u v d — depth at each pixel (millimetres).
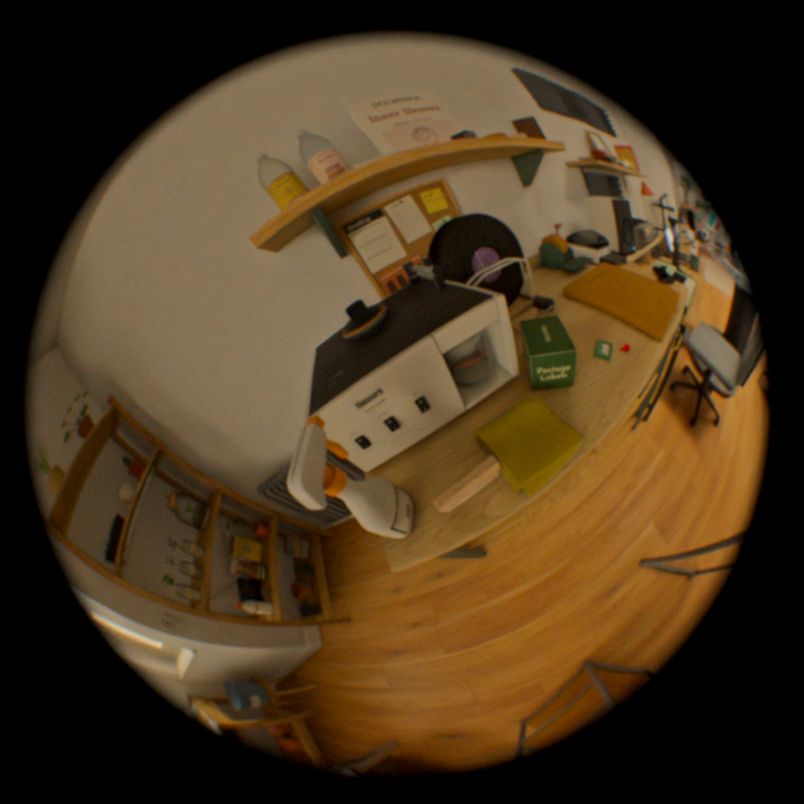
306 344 650
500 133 210
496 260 458
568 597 483
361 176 270
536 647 379
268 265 464
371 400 317
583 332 354
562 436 254
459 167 385
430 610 769
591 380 289
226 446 772
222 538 827
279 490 886
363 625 816
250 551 827
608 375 270
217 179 215
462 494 270
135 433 527
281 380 694
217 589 566
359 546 1220
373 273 568
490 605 662
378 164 257
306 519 1299
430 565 953
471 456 342
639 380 220
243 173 244
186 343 482
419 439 401
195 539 657
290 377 699
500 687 276
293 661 595
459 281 477
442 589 830
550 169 359
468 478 274
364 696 406
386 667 566
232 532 920
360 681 506
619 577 374
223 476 866
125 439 487
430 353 297
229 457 811
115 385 370
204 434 699
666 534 295
